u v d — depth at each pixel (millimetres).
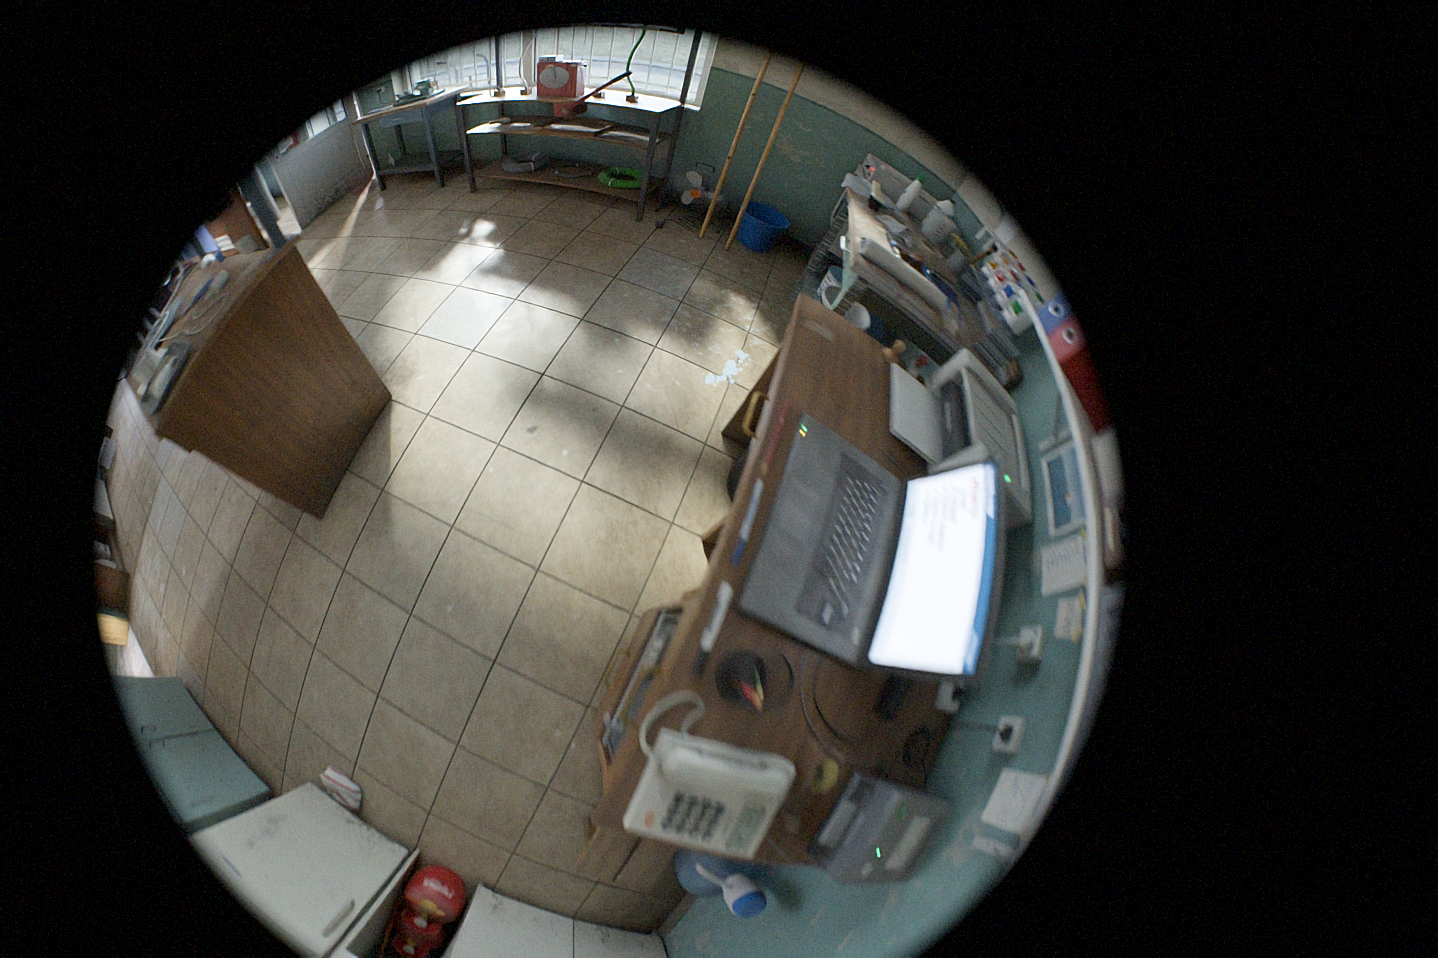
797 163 1211
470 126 1457
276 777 1043
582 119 1289
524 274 1597
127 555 1089
